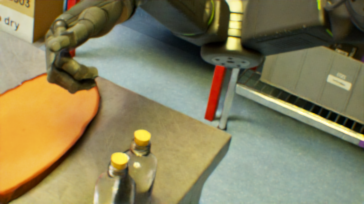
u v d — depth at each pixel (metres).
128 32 2.732
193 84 2.520
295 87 2.193
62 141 0.794
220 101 2.463
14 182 0.729
